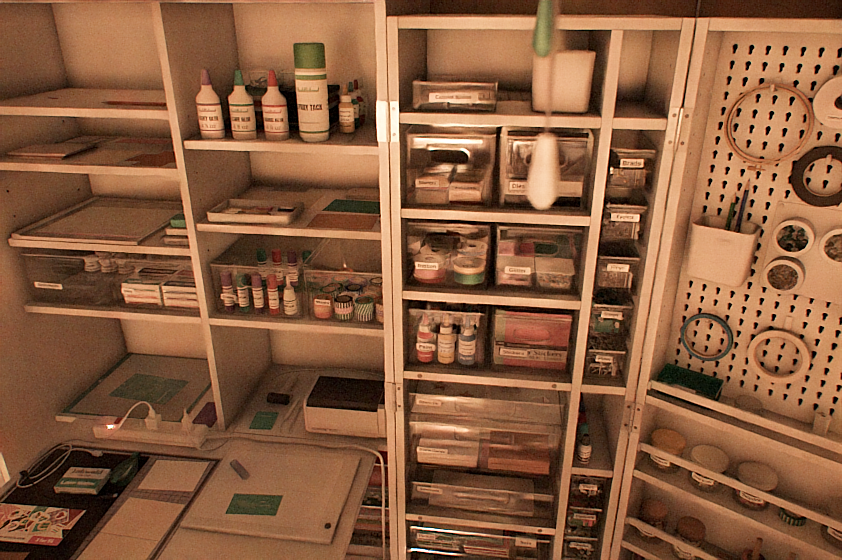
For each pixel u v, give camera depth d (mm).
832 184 1012
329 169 1723
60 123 1705
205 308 1539
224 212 1496
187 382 1896
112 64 1689
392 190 1154
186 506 1427
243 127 1375
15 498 1447
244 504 1420
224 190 1597
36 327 1660
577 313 1244
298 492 1456
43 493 1462
